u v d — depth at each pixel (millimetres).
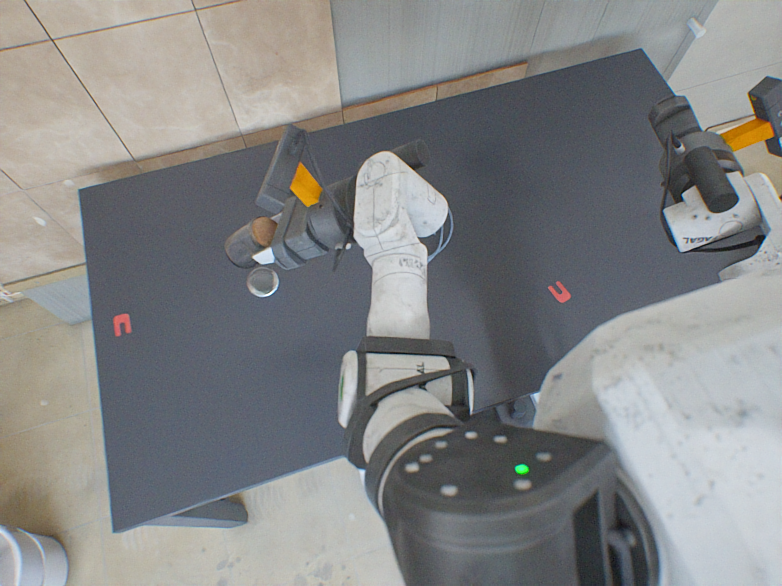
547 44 1354
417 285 602
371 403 489
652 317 334
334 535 1530
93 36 957
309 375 990
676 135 778
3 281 1469
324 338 1020
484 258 1092
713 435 274
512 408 1442
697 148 706
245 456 930
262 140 1309
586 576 285
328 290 1062
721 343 296
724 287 349
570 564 255
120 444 939
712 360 291
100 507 1563
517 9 1224
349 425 495
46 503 1568
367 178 634
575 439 297
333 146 1212
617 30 1393
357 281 1071
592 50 1428
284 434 945
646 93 1276
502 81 1402
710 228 695
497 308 1046
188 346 1014
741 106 1998
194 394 976
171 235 1115
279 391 978
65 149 1150
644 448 284
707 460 269
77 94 1045
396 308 581
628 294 1058
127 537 1530
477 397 973
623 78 1296
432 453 298
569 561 254
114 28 956
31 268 1458
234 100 1176
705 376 287
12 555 1508
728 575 255
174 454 932
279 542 1523
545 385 416
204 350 1010
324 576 1488
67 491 1582
